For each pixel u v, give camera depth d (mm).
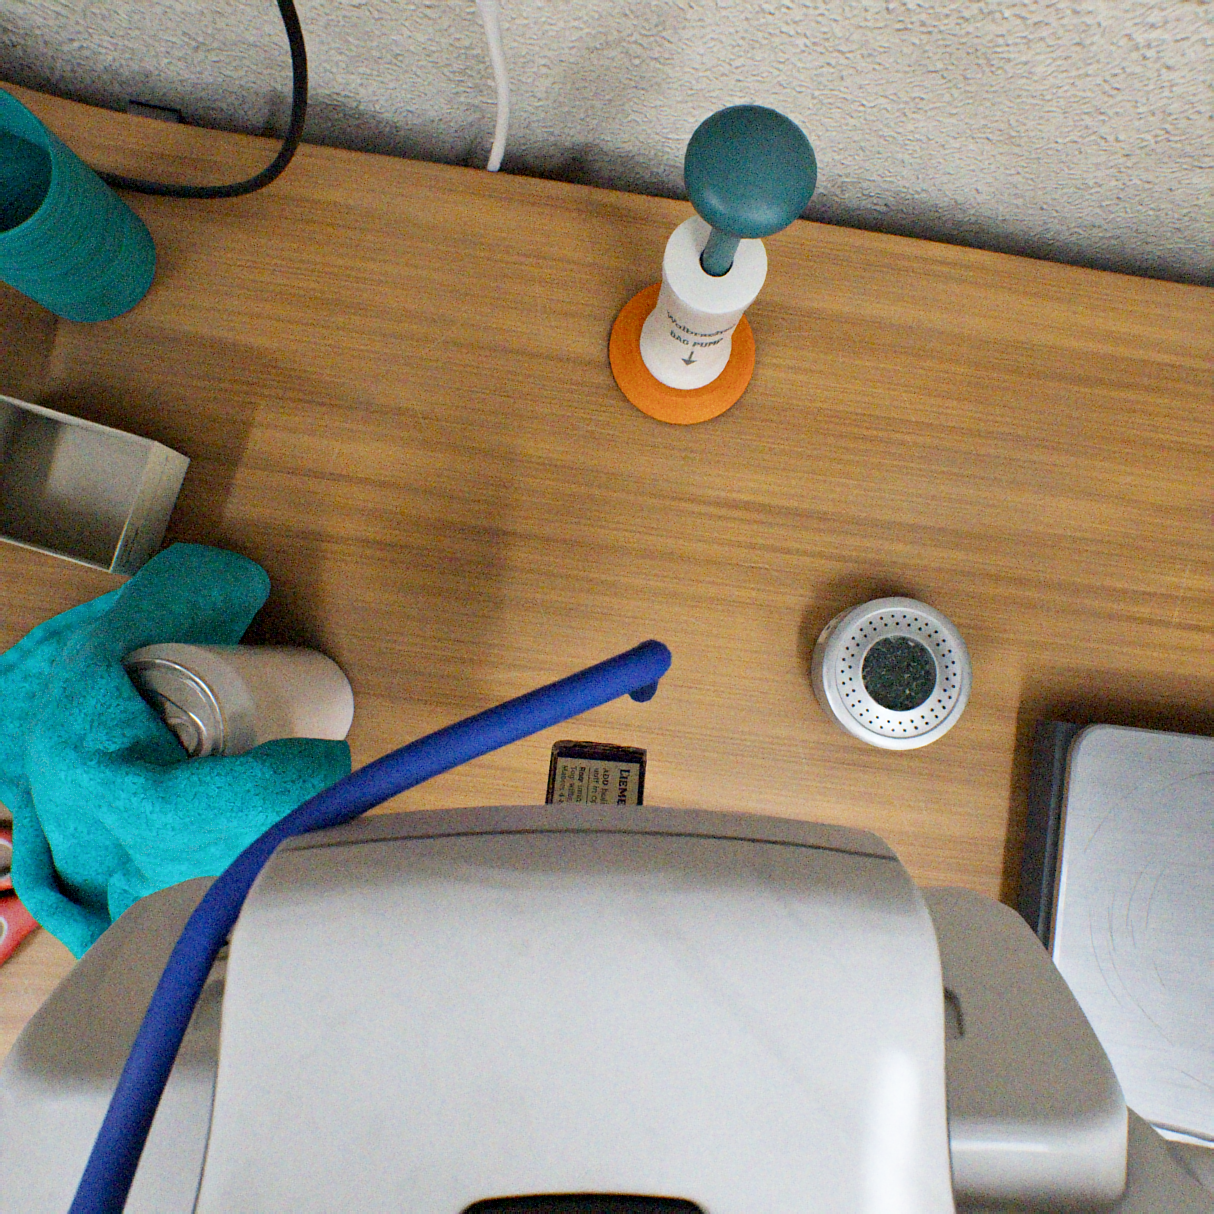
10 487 463
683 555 485
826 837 84
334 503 475
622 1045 71
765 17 407
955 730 488
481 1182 70
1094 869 441
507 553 479
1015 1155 135
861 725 454
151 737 295
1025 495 501
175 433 472
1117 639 498
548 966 72
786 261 503
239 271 482
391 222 489
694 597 484
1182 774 447
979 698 490
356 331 483
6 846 450
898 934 75
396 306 486
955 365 505
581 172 561
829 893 76
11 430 461
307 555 472
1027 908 464
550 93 484
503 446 484
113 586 464
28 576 461
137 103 543
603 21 423
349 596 472
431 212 491
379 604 472
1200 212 517
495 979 72
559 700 87
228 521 471
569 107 495
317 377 480
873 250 507
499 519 480
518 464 483
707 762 477
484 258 491
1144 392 511
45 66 531
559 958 72
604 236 497
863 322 503
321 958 72
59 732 291
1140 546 503
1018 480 502
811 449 495
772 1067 72
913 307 506
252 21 457
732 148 298
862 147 496
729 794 477
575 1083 71
